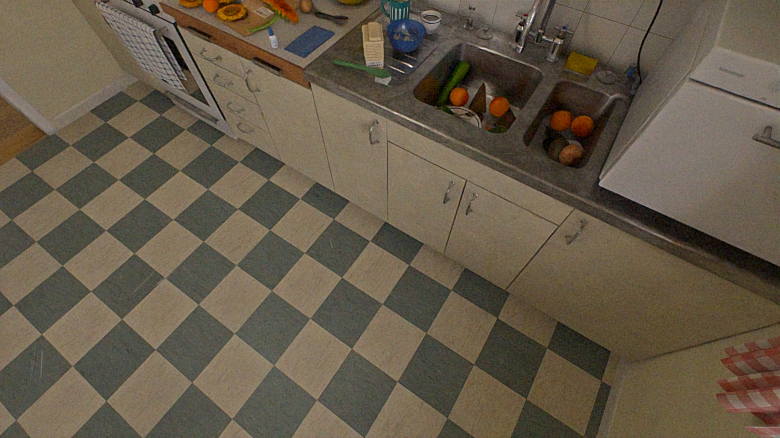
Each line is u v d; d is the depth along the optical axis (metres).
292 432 1.446
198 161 2.191
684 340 1.190
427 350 1.615
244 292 1.754
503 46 1.332
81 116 2.392
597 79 1.231
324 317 1.691
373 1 1.492
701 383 1.075
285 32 1.373
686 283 1.004
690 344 1.188
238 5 1.428
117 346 1.619
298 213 1.996
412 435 1.443
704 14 0.824
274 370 1.568
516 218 1.221
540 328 1.669
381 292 1.757
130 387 1.531
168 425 1.458
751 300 0.922
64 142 2.269
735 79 0.626
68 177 2.122
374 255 1.862
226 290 1.759
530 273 1.426
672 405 1.141
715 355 1.082
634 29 1.141
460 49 1.367
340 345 1.625
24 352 1.604
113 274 1.801
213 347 1.618
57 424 1.458
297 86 1.391
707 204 0.822
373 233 1.931
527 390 1.531
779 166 0.685
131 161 2.189
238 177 2.127
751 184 0.737
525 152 1.058
